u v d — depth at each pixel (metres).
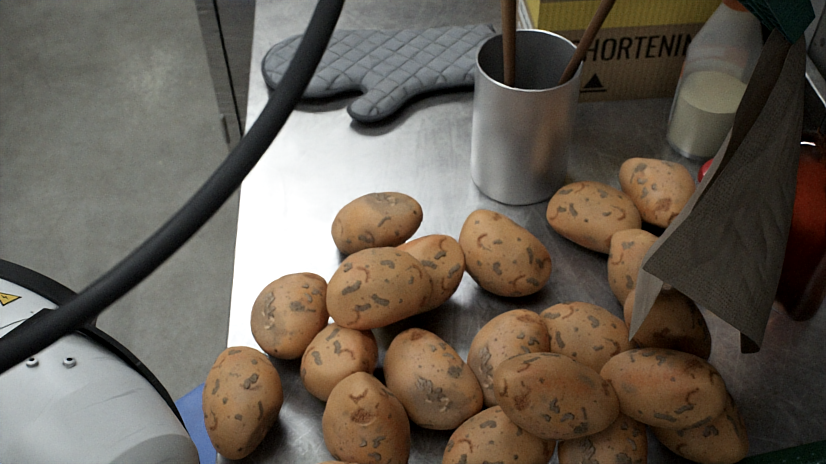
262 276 0.844
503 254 0.779
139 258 0.199
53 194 2.239
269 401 0.684
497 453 0.643
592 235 0.826
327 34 0.223
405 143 0.979
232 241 2.113
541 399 0.615
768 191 0.543
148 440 0.435
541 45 0.877
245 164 0.208
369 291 0.704
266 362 0.710
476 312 0.809
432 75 1.026
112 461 0.420
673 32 0.962
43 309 0.468
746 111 0.550
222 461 0.706
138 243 2.113
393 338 0.789
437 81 1.027
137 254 0.199
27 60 2.657
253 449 0.695
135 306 1.976
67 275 2.044
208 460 0.838
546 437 0.640
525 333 0.719
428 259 0.768
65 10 2.852
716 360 0.767
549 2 0.922
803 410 0.731
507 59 0.772
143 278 0.201
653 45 0.973
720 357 0.770
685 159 0.953
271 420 0.700
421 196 0.919
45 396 0.435
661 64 0.993
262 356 0.715
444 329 0.796
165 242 0.201
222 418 0.673
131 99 2.513
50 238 2.129
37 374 0.445
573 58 0.817
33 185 2.264
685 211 0.603
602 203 0.826
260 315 0.748
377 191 0.925
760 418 0.726
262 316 0.746
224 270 2.048
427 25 1.145
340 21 1.155
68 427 0.426
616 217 0.819
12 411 0.431
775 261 0.588
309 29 0.222
